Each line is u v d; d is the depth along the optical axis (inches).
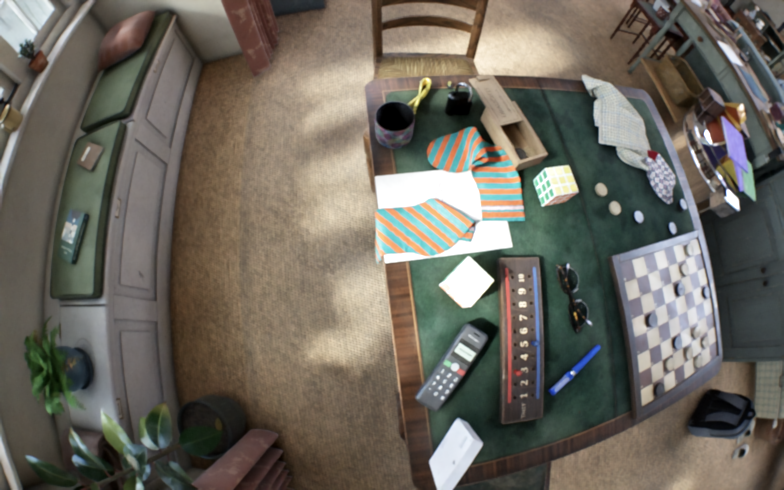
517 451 17.99
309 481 40.28
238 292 48.41
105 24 39.11
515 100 25.49
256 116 57.51
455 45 63.55
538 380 18.76
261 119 57.30
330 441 42.45
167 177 50.01
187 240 50.54
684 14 38.36
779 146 25.53
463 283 18.97
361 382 45.21
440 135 24.25
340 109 57.90
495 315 20.65
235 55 62.66
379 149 23.83
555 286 21.19
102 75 38.87
